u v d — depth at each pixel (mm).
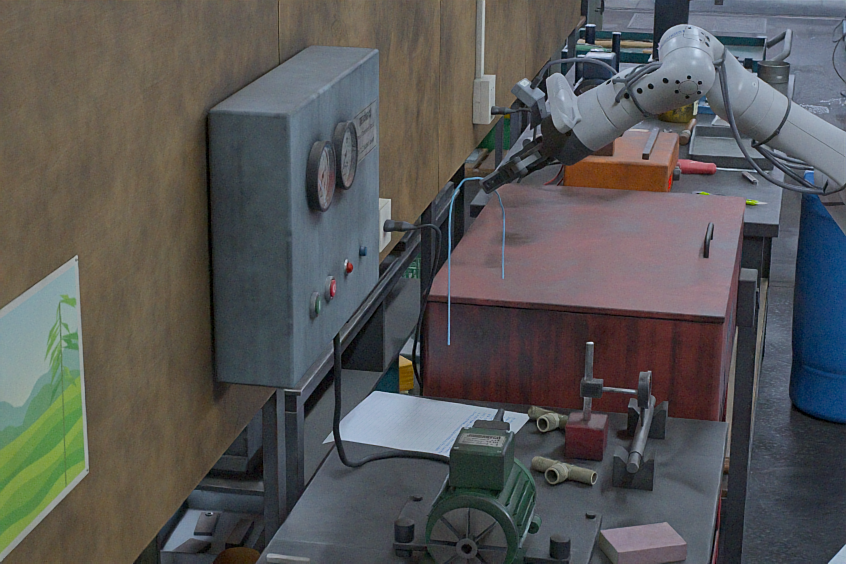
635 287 3032
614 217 3453
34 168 1630
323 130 2204
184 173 2029
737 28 11005
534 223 3408
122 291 1867
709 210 3507
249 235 2108
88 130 1747
